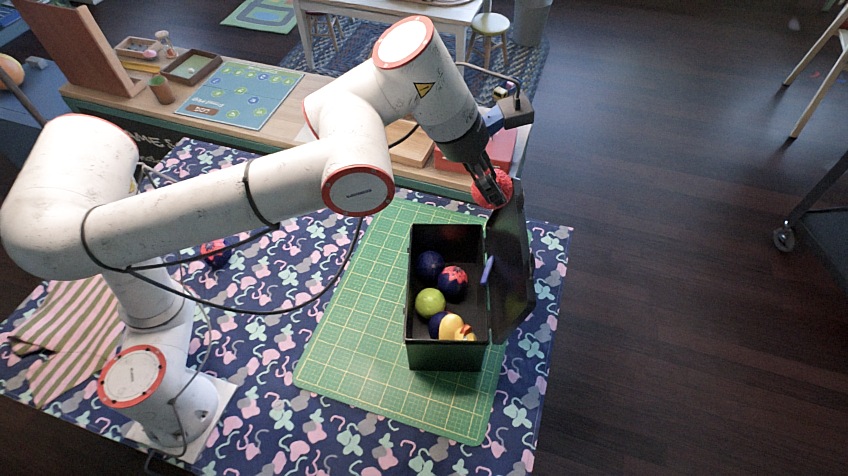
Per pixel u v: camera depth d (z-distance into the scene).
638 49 3.310
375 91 0.534
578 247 2.241
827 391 1.798
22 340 1.087
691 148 2.662
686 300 2.053
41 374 1.054
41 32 1.626
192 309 0.979
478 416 0.983
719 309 2.023
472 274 1.201
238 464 0.935
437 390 1.019
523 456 0.936
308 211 0.519
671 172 2.545
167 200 0.504
